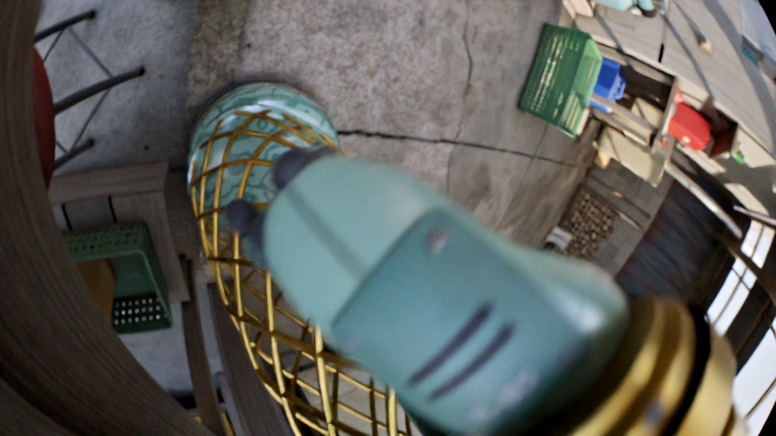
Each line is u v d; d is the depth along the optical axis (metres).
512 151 1.426
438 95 0.912
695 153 1.270
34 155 0.051
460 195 1.375
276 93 0.493
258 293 0.440
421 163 1.076
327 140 0.563
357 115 0.796
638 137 1.272
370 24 0.631
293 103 0.508
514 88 1.114
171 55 0.414
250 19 0.471
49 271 0.064
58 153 0.315
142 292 0.506
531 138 1.474
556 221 3.161
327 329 0.051
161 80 0.433
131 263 0.454
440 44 0.780
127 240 0.373
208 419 0.391
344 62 0.669
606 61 1.044
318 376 0.195
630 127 1.314
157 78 0.424
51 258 0.068
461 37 0.800
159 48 0.386
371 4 0.592
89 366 0.080
